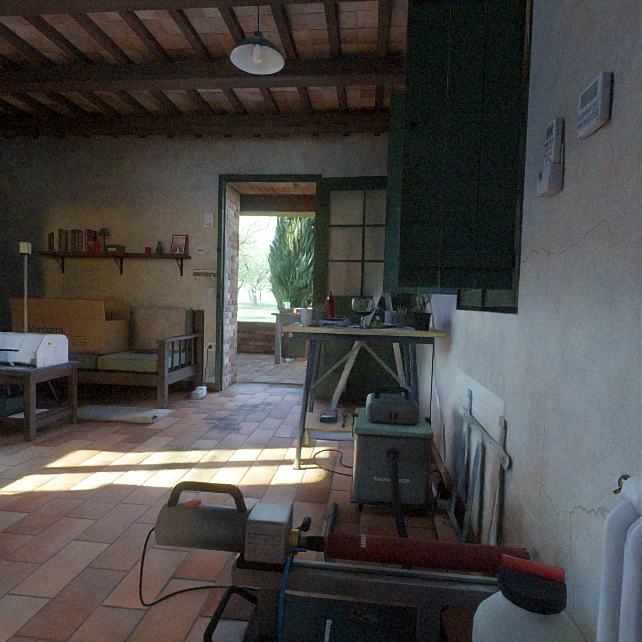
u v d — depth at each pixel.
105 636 1.186
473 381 1.775
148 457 2.519
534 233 1.173
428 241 1.347
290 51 2.776
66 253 4.280
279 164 4.244
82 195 4.473
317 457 2.592
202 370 4.382
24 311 3.416
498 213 1.314
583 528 0.862
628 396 0.732
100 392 4.141
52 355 2.900
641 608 0.496
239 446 2.745
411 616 1.229
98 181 4.448
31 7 2.260
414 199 1.348
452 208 1.332
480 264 1.316
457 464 2.025
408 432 1.865
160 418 3.290
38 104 3.724
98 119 3.891
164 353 3.557
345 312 4.069
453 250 1.337
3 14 2.324
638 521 0.693
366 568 1.145
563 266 0.992
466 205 1.326
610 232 0.802
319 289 4.100
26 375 2.658
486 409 1.571
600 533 0.801
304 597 1.294
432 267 1.348
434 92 1.326
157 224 4.400
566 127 1.001
